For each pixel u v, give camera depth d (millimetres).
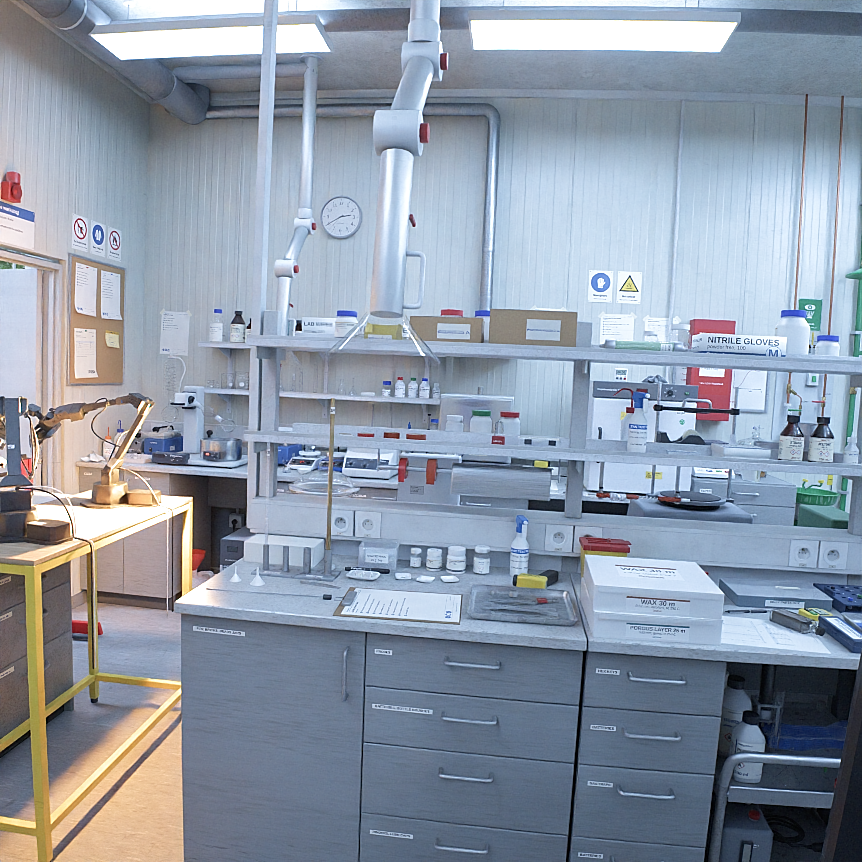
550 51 3713
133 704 2939
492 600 1841
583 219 4281
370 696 1715
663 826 1649
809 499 3903
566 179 4275
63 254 3790
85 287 3996
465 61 3892
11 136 3309
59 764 2445
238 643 1748
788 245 4142
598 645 1606
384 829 1739
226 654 1754
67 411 2555
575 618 1694
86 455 4122
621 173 4232
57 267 3746
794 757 1572
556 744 1667
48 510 2448
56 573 2701
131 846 2043
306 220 3976
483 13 2968
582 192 4269
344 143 4426
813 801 1613
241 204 4539
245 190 4528
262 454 2278
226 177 4537
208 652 1760
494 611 1777
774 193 4129
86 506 2532
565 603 1862
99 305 4150
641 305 4277
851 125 4041
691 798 1636
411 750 1713
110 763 2260
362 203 4441
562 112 4247
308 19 3063
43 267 3669
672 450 2056
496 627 1666
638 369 4308
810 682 2066
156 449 4297
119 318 4351
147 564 4036
